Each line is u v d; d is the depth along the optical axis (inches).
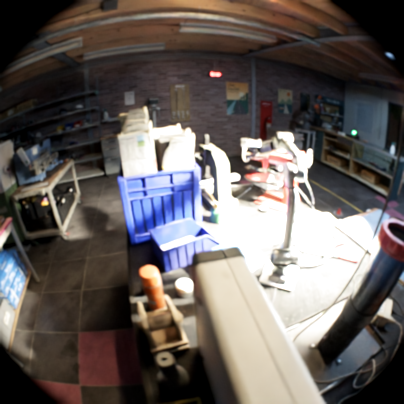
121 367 44.92
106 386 38.38
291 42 106.19
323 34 82.09
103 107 163.80
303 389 7.13
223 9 69.60
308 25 80.55
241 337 10.80
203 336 17.63
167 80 169.86
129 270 38.81
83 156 167.20
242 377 8.48
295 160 30.11
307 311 28.96
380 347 18.38
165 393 18.72
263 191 68.86
